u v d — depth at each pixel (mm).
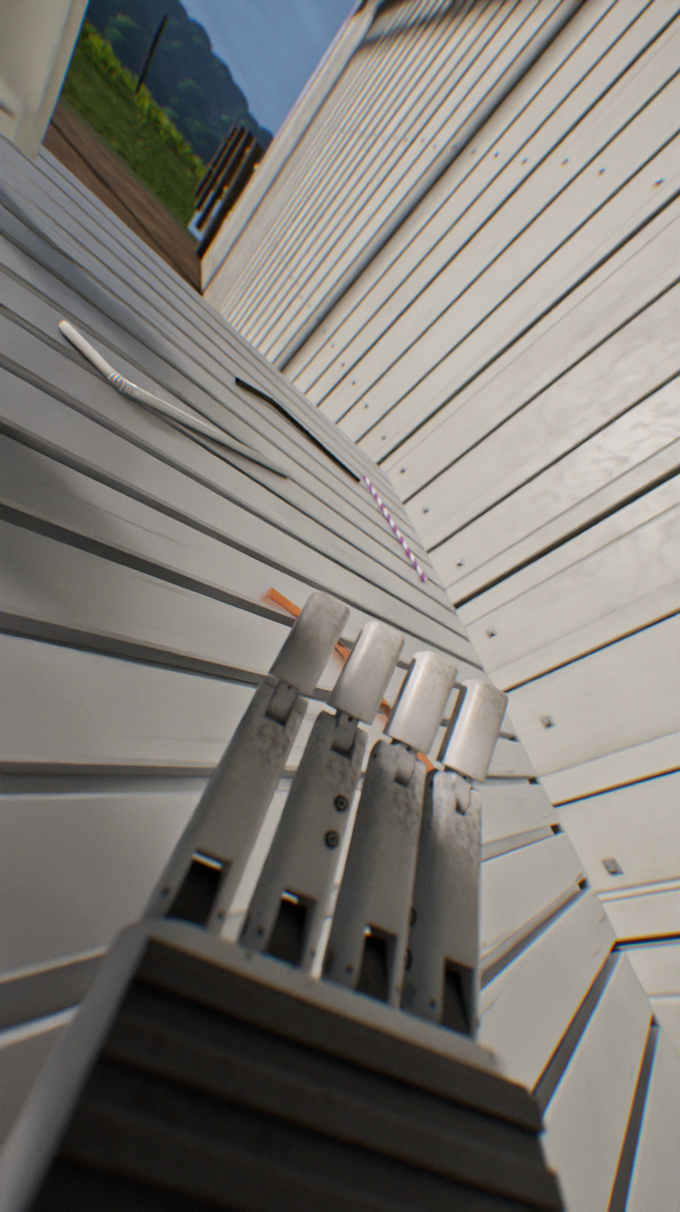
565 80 918
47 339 203
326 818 87
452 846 96
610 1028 231
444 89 1370
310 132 2607
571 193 783
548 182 840
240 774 85
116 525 164
